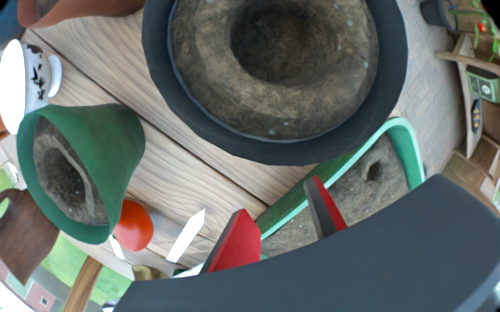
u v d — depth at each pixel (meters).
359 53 0.056
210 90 0.068
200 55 0.056
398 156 0.138
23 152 0.063
